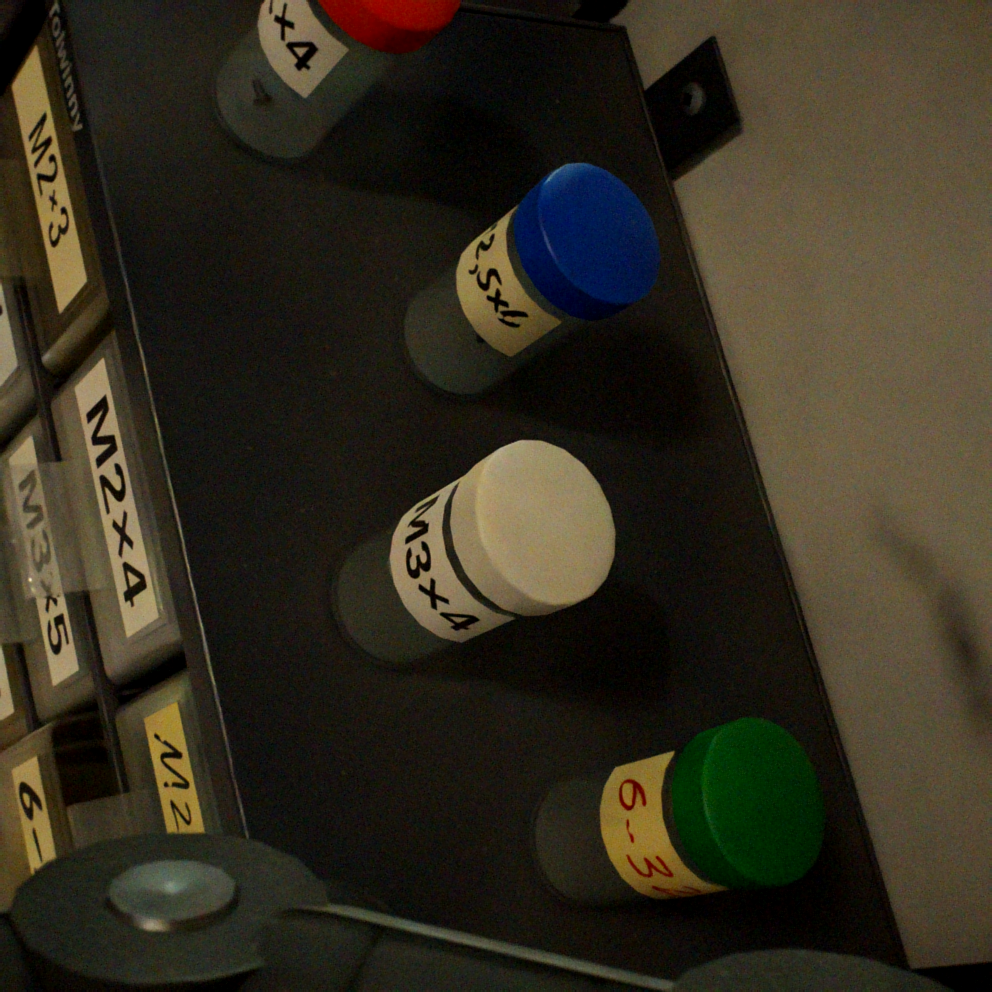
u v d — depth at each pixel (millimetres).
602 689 310
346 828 268
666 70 377
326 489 288
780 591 349
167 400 275
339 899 124
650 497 335
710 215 370
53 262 305
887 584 336
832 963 75
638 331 349
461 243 327
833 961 75
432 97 336
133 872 79
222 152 299
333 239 308
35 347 321
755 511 352
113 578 314
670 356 353
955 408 318
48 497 358
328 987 71
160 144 291
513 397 322
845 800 339
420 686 286
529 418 322
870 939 330
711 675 328
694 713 322
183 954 72
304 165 310
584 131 360
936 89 315
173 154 292
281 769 264
